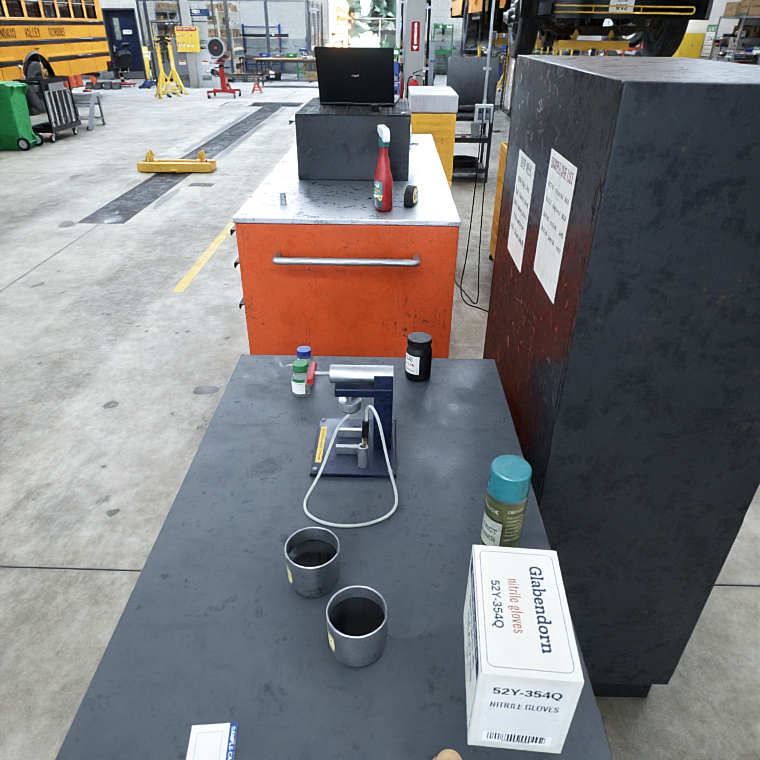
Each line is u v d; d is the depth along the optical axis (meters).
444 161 4.182
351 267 2.052
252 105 14.553
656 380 1.161
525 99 1.550
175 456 2.726
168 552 1.044
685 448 1.246
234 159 8.679
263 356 1.661
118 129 11.069
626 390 1.175
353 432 1.315
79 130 10.947
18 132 9.056
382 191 1.999
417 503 1.156
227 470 1.237
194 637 0.900
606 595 1.495
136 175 7.731
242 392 1.498
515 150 1.664
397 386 1.529
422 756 0.755
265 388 1.516
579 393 1.182
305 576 0.933
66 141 9.924
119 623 0.919
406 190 2.074
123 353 3.569
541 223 1.360
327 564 0.931
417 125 4.063
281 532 1.087
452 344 3.703
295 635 0.904
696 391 1.172
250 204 2.109
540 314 1.357
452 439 1.336
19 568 2.158
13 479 2.579
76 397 3.147
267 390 1.508
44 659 1.850
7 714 1.700
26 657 1.855
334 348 2.221
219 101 15.145
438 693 0.827
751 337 1.107
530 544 1.067
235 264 2.103
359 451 1.211
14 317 3.993
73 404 3.089
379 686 0.835
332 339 2.202
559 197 1.218
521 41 8.065
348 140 2.361
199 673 0.850
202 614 0.935
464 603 0.957
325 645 0.890
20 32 12.051
